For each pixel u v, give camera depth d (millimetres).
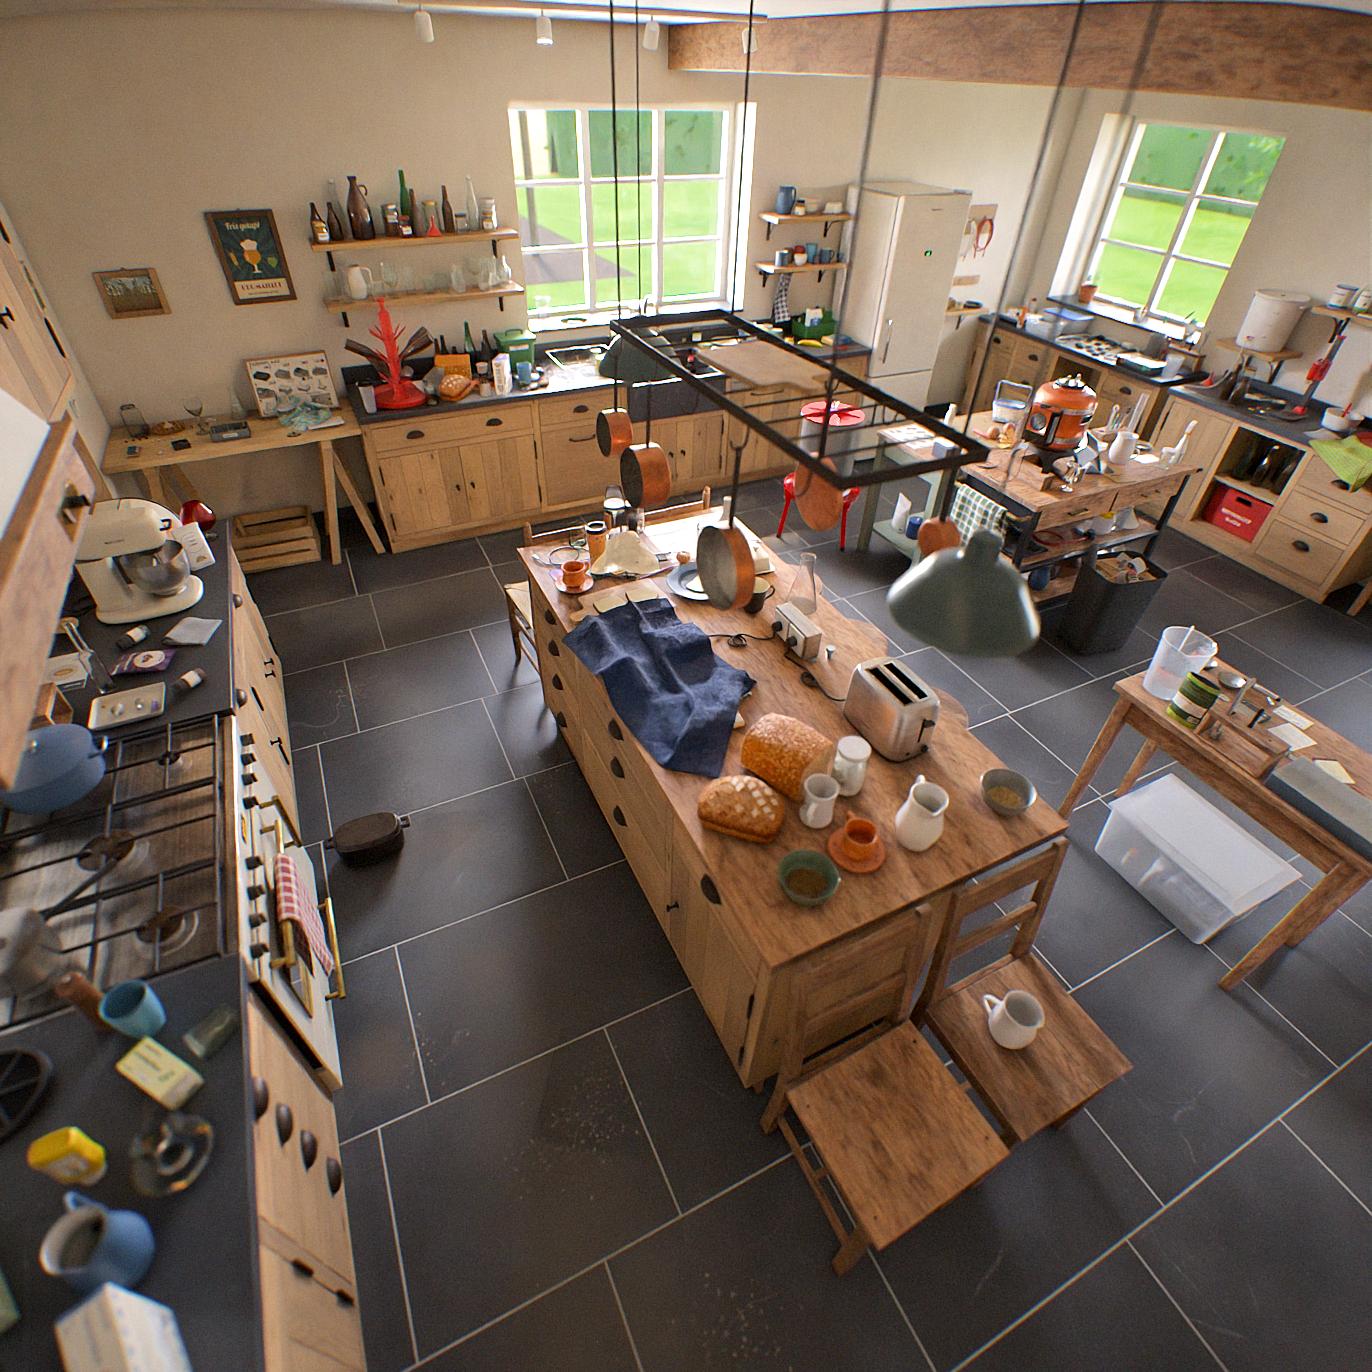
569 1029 2433
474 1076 2312
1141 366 5124
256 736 2611
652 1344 1831
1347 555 4271
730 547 1749
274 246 3880
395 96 3731
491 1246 1977
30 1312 1153
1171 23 1910
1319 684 3912
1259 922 2792
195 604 2659
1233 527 4901
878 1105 1833
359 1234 1989
